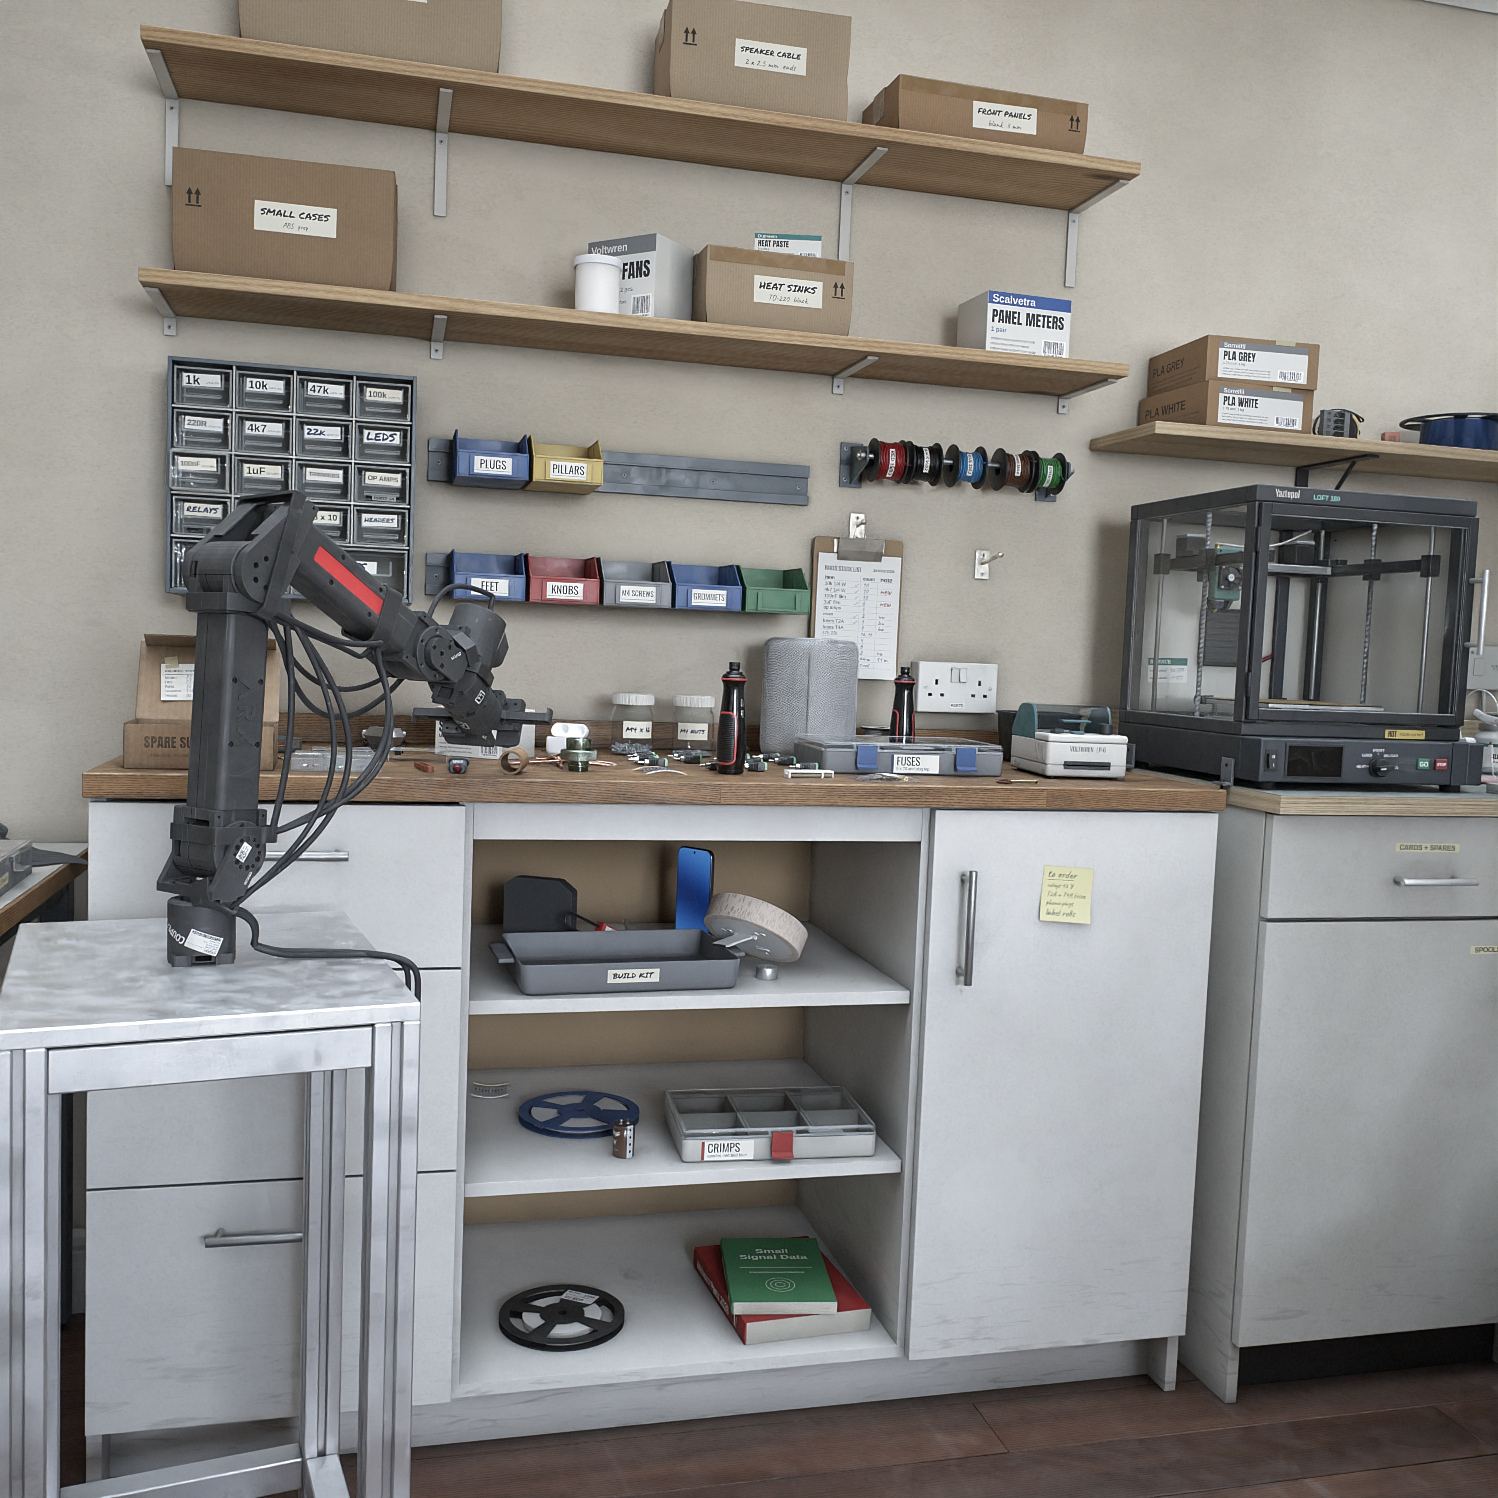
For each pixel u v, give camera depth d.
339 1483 1.551
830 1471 1.849
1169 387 2.448
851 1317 2.005
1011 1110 1.966
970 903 1.886
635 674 2.344
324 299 1.983
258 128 2.135
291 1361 1.749
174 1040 1.133
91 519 2.121
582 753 1.873
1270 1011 2.002
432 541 2.247
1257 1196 2.022
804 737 2.208
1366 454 2.429
